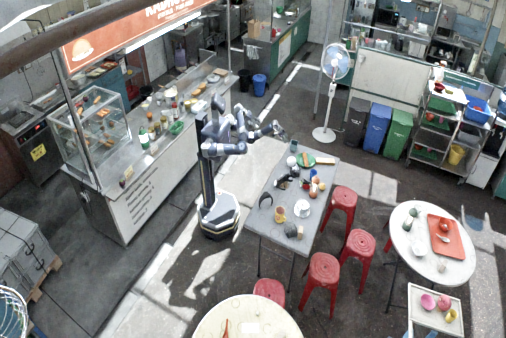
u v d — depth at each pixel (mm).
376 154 4282
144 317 2554
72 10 3908
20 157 3314
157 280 2821
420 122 3575
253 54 5402
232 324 1800
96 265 2915
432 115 3713
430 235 2283
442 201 3592
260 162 4127
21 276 2415
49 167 3648
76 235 3177
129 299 2670
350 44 5018
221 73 4118
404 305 2627
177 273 2881
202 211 3111
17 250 2315
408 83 3861
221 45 7516
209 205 3088
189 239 3176
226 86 3969
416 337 2408
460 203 3564
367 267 2565
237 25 7379
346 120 4621
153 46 5740
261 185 3791
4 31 2809
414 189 3753
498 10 5205
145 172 2993
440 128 3572
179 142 3448
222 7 7180
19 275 2360
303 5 6979
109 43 2123
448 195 3671
